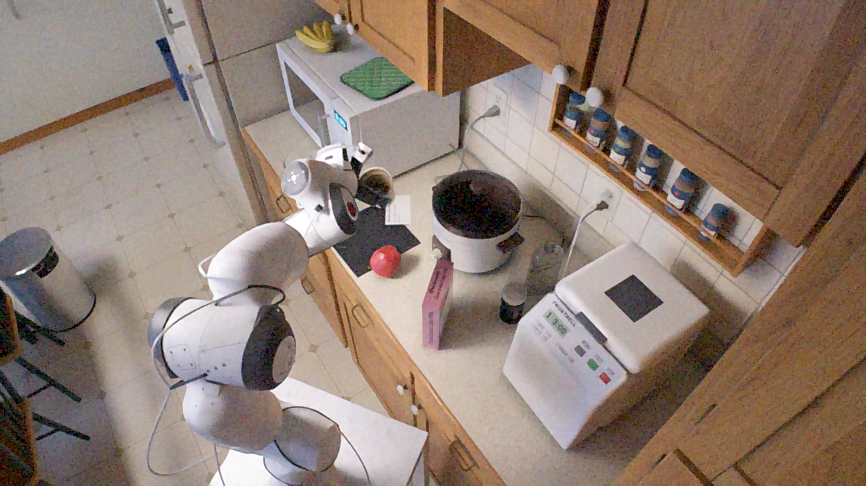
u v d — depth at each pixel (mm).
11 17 2895
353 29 1423
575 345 1057
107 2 3179
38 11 2968
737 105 624
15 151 3366
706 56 630
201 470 2025
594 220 1468
